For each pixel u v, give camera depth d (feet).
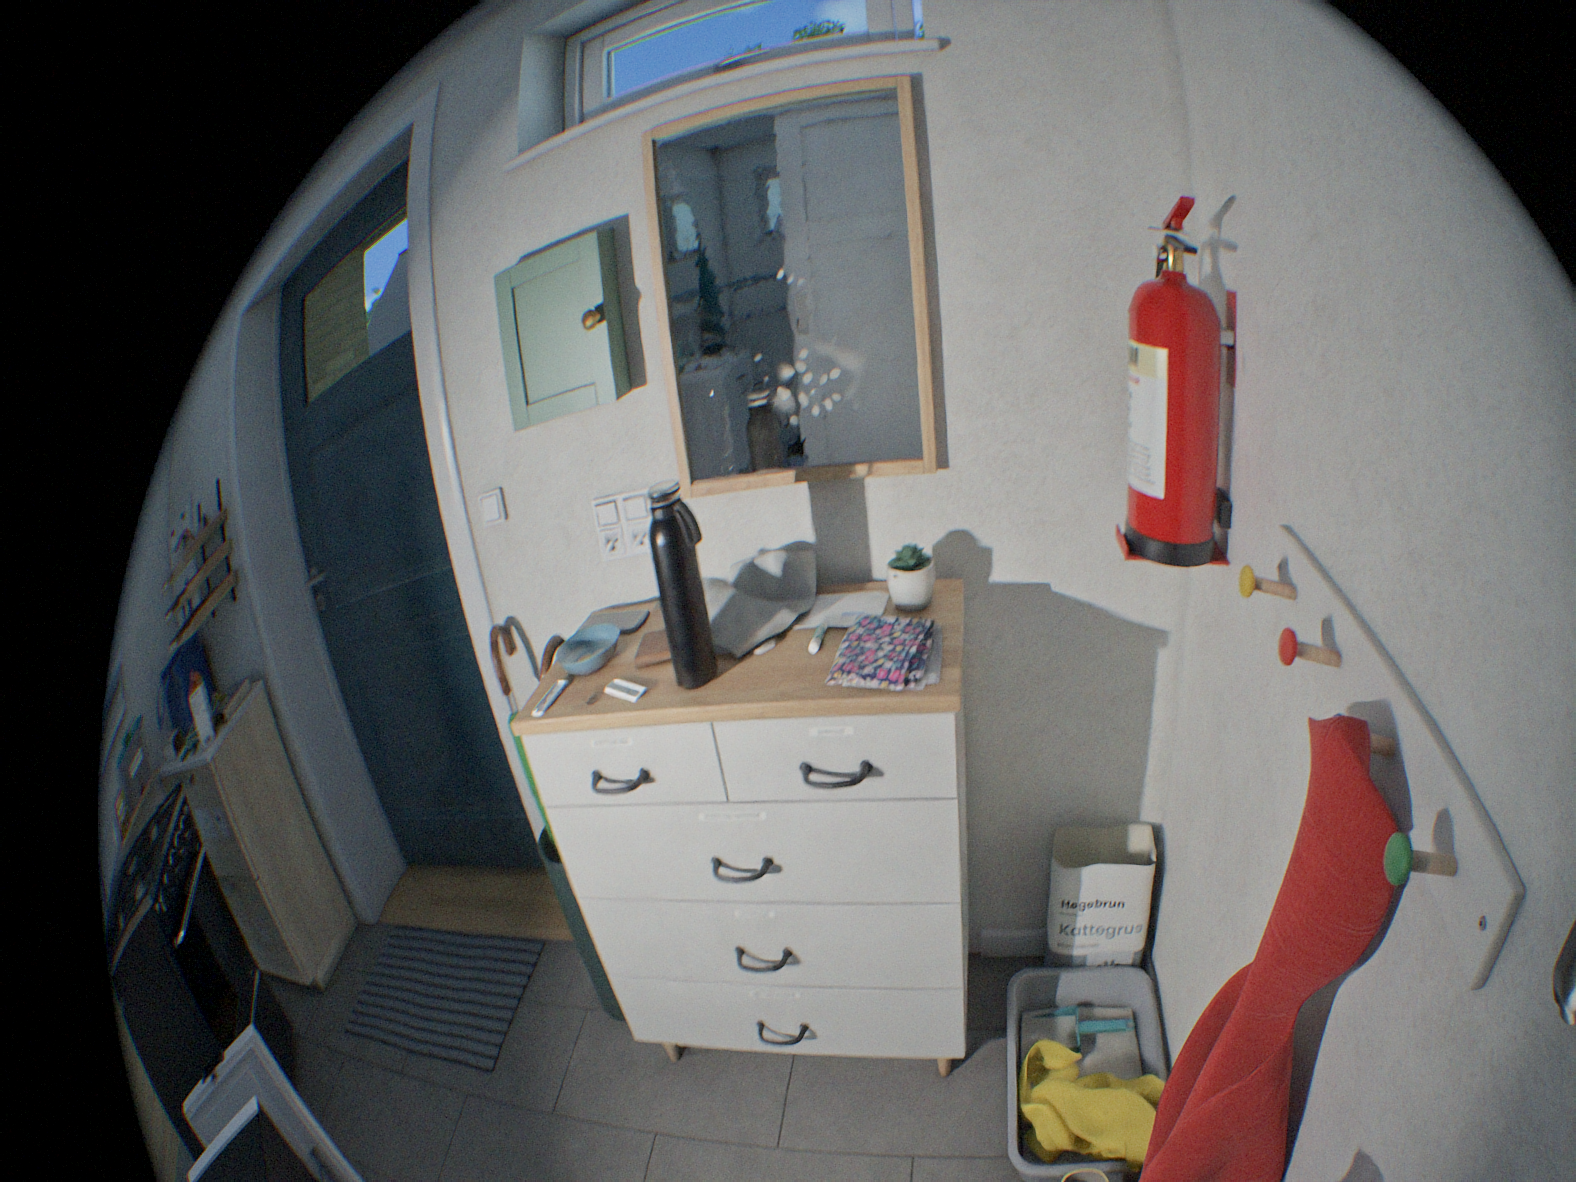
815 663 3.897
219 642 4.980
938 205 3.306
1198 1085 2.764
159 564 3.892
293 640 5.376
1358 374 1.846
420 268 3.267
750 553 4.555
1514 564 1.184
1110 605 4.554
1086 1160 4.740
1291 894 2.095
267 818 5.379
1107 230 3.278
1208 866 4.179
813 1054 5.695
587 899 4.560
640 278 3.567
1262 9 1.280
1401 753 1.829
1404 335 1.475
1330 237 1.743
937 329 3.723
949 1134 5.128
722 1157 5.089
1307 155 1.657
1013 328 3.680
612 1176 4.965
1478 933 1.386
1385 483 1.823
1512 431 1.055
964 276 3.535
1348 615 2.141
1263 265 2.416
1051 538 4.357
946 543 4.438
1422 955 1.762
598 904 4.573
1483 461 1.234
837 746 3.795
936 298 3.621
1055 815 5.467
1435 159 0.847
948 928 4.413
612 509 4.358
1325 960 2.083
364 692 6.297
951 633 4.006
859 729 3.731
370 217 3.414
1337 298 1.845
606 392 3.749
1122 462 4.044
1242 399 3.033
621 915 4.605
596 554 4.590
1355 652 2.110
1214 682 3.977
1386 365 1.641
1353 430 1.977
